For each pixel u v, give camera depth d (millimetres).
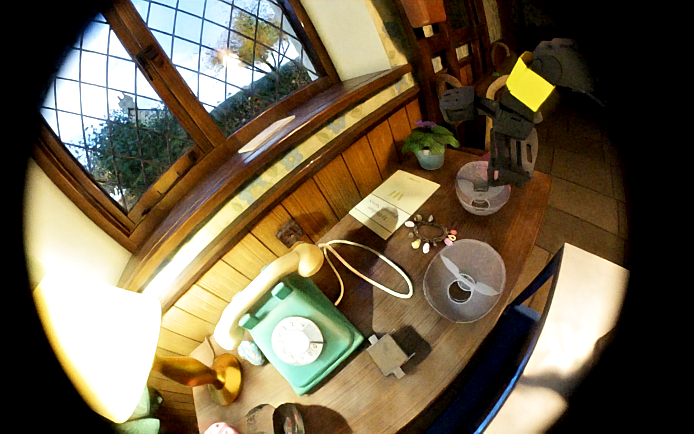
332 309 315
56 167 222
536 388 144
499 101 155
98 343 106
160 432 455
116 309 152
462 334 216
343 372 255
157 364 199
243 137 536
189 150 485
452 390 539
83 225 296
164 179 469
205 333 439
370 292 340
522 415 128
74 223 266
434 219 380
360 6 329
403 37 412
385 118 480
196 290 385
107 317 134
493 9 618
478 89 562
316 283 409
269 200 391
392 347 232
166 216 448
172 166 471
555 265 287
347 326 285
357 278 374
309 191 460
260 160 322
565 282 216
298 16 439
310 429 198
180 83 369
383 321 291
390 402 194
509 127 161
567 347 149
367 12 334
